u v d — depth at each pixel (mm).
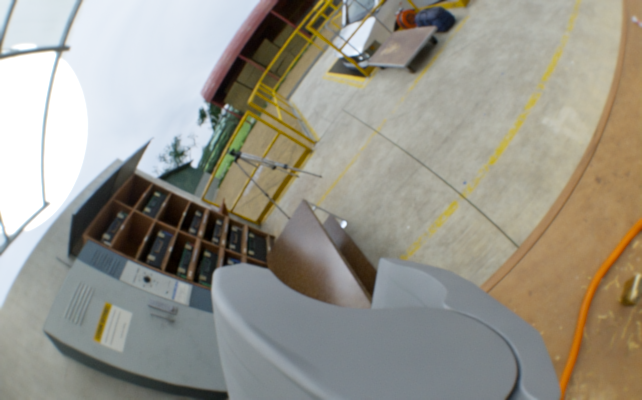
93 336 730
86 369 711
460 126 1308
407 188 1507
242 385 51
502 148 1002
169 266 2018
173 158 27389
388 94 2205
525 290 149
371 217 1683
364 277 1272
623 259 68
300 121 4262
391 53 2131
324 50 6060
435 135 1471
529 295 144
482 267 884
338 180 2293
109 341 795
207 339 1307
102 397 649
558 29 692
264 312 55
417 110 1733
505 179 939
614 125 92
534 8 865
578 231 121
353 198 1965
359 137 2316
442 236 1143
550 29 754
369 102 2465
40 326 585
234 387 58
